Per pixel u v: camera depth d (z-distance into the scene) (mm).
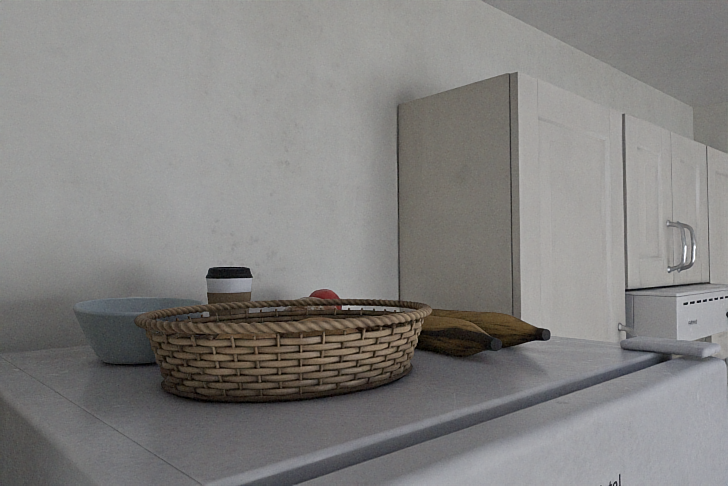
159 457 343
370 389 517
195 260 973
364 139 1246
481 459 358
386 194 1288
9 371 614
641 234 1459
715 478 650
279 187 1093
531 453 392
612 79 2094
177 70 959
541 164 1139
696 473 609
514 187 1080
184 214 962
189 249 966
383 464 338
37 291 810
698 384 619
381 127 1282
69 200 841
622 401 498
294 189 1116
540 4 1577
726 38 1832
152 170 926
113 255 882
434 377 568
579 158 1236
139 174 912
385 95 1293
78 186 850
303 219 1129
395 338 525
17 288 793
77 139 851
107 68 882
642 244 1460
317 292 997
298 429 396
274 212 1084
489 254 1119
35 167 812
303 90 1137
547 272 1140
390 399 480
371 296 1249
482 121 1135
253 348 460
